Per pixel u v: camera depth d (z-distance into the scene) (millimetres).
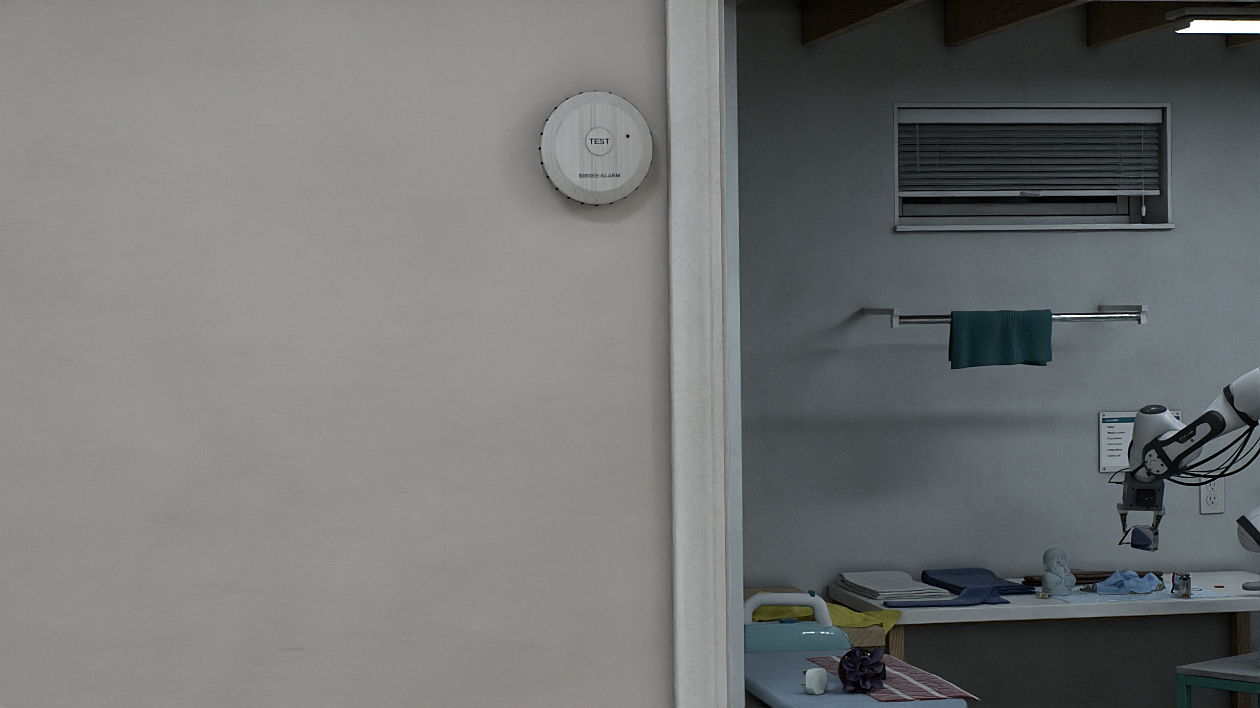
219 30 2686
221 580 2697
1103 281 6911
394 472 2728
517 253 2747
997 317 6526
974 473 6856
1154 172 6987
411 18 2722
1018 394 6874
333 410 2715
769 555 6760
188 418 2688
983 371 6855
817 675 5037
